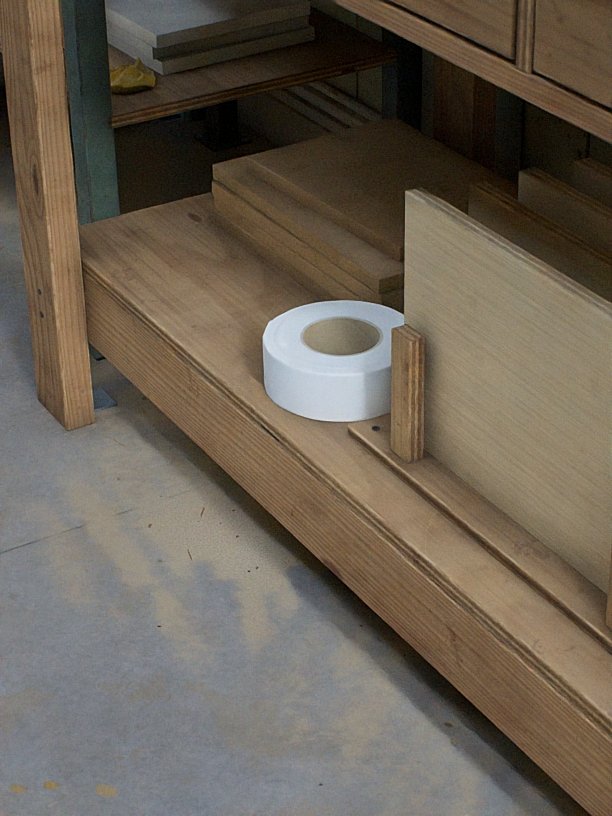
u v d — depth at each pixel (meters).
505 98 2.466
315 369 1.818
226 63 2.422
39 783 1.716
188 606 1.947
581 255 1.558
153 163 2.950
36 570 2.007
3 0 2.042
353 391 1.818
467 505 1.685
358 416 1.833
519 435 1.615
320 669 1.853
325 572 1.994
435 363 1.705
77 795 1.702
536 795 1.690
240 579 1.986
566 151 2.381
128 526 2.076
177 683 1.838
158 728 1.781
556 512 1.597
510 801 1.684
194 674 1.850
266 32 2.456
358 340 1.917
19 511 2.106
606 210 1.623
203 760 1.740
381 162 2.160
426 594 1.649
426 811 1.675
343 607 1.940
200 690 1.828
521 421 1.606
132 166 2.942
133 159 2.966
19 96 2.080
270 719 1.789
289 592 1.965
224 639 1.898
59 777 1.723
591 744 1.477
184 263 2.146
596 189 1.699
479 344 1.630
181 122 3.096
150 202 2.822
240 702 1.812
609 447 1.502
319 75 2.407
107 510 2.104
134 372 2.112
